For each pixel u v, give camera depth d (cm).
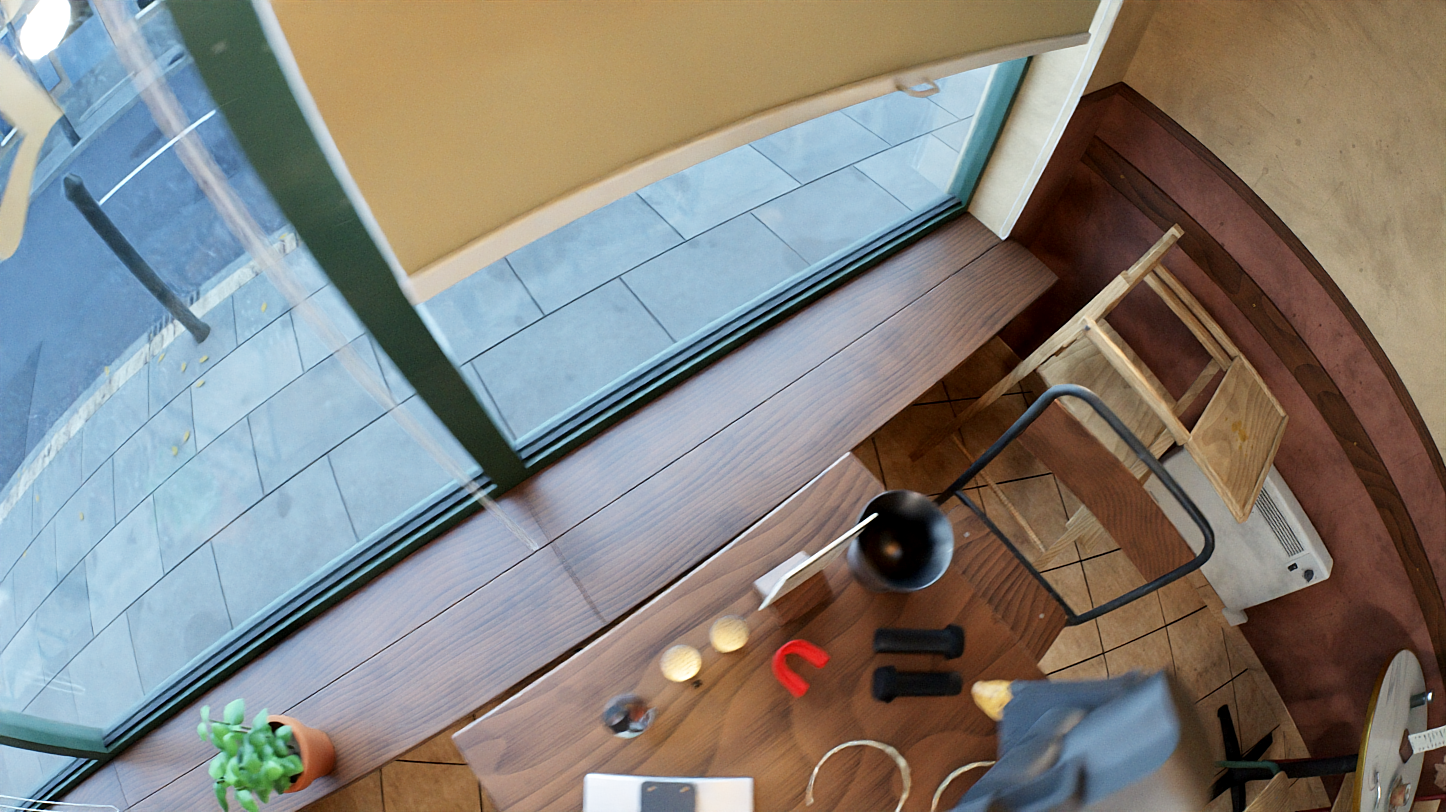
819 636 68.2
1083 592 139.8
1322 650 88.8
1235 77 64.7
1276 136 63.3
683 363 98.2
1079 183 117.1
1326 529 83.9
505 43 27.9
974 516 105.5
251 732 49.8
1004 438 93.1
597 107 36.0
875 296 109.5
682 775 59.9
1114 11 63.5
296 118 29.4
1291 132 59.4
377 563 80.2
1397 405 56.1
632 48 33.6
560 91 33.2
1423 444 49.7
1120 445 101.3
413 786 114.8
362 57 22.9
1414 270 42.9
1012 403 170.2
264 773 47.4
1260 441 77.8
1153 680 16.1
